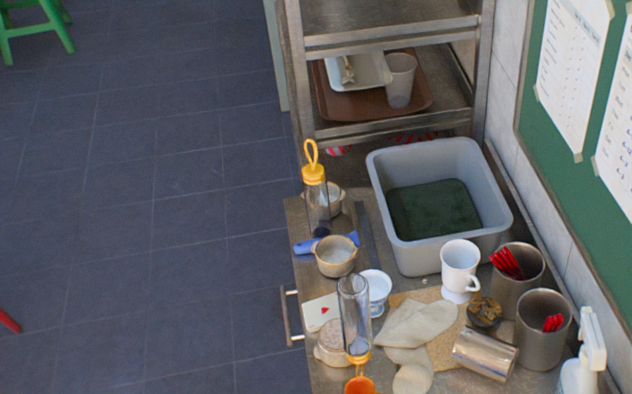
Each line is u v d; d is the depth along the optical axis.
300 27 1.456
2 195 2.976
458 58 1.916
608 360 1.252
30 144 3.231
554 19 1.205
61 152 3.189
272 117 3.391
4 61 3.752
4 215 2.888
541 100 1.325
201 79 3.631
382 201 1.513
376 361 1.365
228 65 3.730
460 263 1.471
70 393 2.281
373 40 1.572
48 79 3.626
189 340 2.435
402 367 1.313
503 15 1.503
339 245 1.564
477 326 1.348
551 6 1.209
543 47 1.273
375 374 1.343
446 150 1.679
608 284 1.165
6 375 2.330
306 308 1.432
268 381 2.316
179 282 2.627
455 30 1.606
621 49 0.994
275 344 2.424
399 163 1.667
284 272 2.665
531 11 1.294
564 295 1.374
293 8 1.424
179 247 2.759
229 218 2.879
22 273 2.658
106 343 2.425
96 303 2.553
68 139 3.260
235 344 2.424
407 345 1.371
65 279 2.636
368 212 1.671
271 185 3.029
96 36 3.947
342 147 2.097
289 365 2.362
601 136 1.100
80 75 3.655
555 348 1.305
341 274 1.513
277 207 2.928
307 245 1.560
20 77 3.639
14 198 2.963
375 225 1.639
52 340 2.433
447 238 1.433
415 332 1.403
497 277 1.384
